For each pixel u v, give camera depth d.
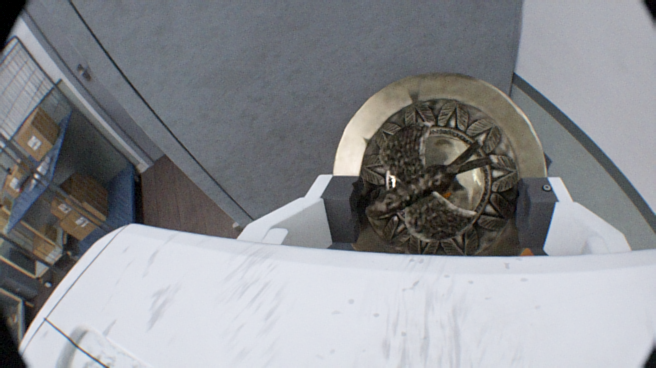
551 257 0.050
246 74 0.262
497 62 0.397
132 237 0.078
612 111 0.285
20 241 1.957
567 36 0.298
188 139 0.280
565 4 0.268
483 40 0.353
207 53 0.230
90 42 0.170
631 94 0.240
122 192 2.020
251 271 0.061
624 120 0.269
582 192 0.413
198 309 0.054
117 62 0.193
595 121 0.324
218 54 0.235
